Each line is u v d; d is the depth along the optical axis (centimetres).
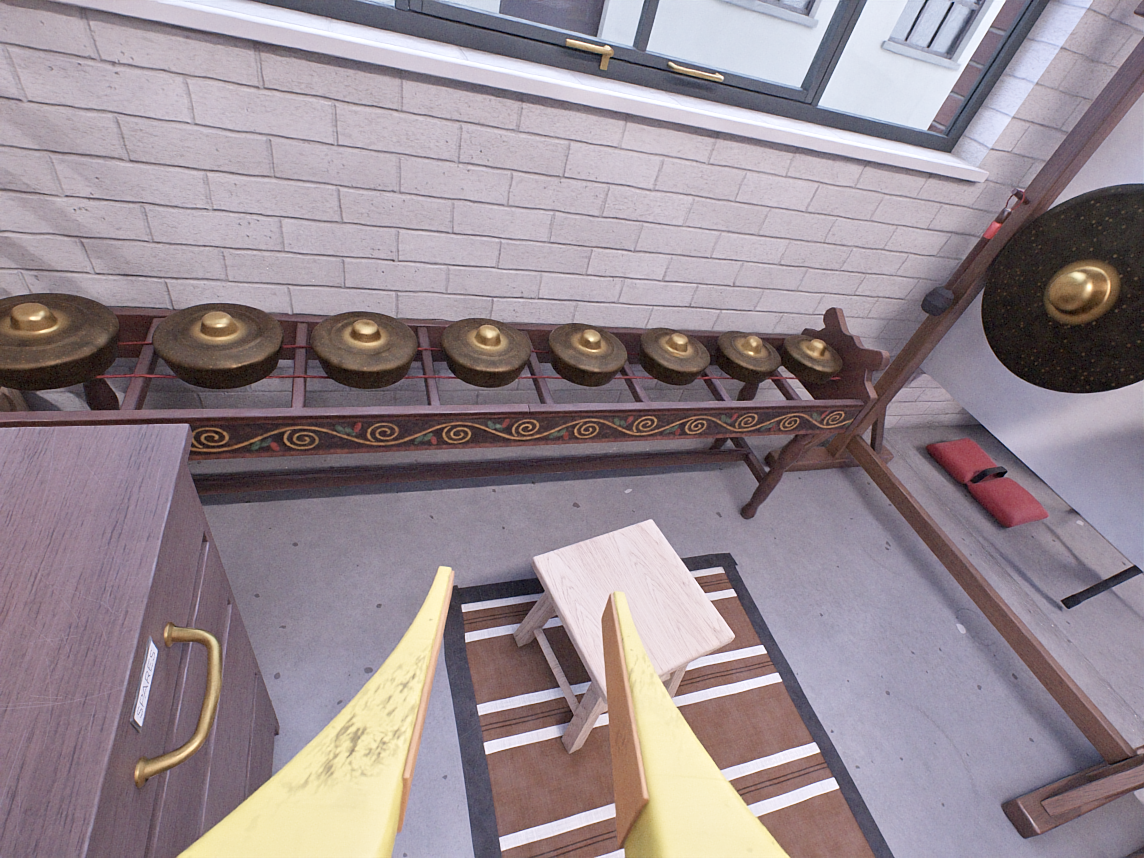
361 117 101.8
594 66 115.5
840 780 124.5
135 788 40.5
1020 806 125.3
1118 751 129.3
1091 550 208.3
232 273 115.1
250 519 136.3
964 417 248.4
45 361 85.3
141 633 40.1
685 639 103.8
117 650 38.6
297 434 100.1
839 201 145.2
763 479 166.7
